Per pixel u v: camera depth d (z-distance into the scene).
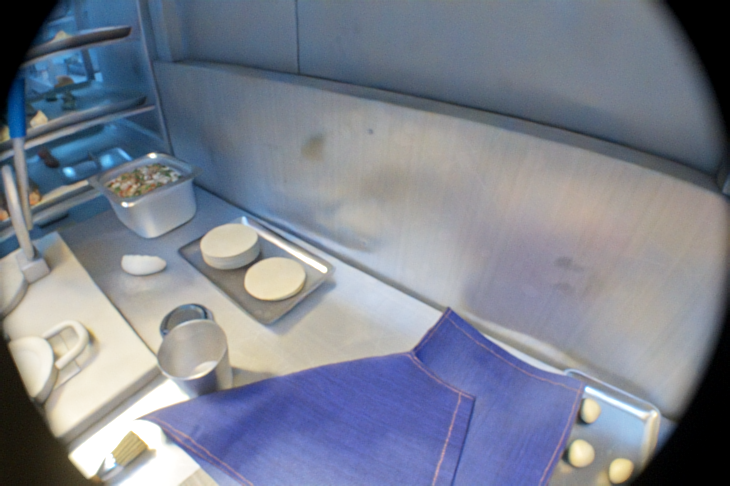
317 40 0.459
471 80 0.365
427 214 0.410
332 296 0.479
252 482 0.271
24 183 0.398
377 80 0.434
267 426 0.304
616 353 0.340
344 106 0.409
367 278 0.513
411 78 0.406
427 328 0.438
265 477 0.276
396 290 0.494
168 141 0.758
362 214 0.478
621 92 0.285
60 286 0.433
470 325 0.432
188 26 0.612
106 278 0.482
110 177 0.583
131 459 0.273
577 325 0.355
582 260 0.321
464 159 0.349
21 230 0.368
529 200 0.328
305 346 0.407
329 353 0.401
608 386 0.346
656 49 0.250
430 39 0.370
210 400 0.303
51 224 0.820
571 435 0.314
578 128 0.323
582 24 0.278
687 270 0.262
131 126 0.865
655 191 0.255
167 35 0.580
